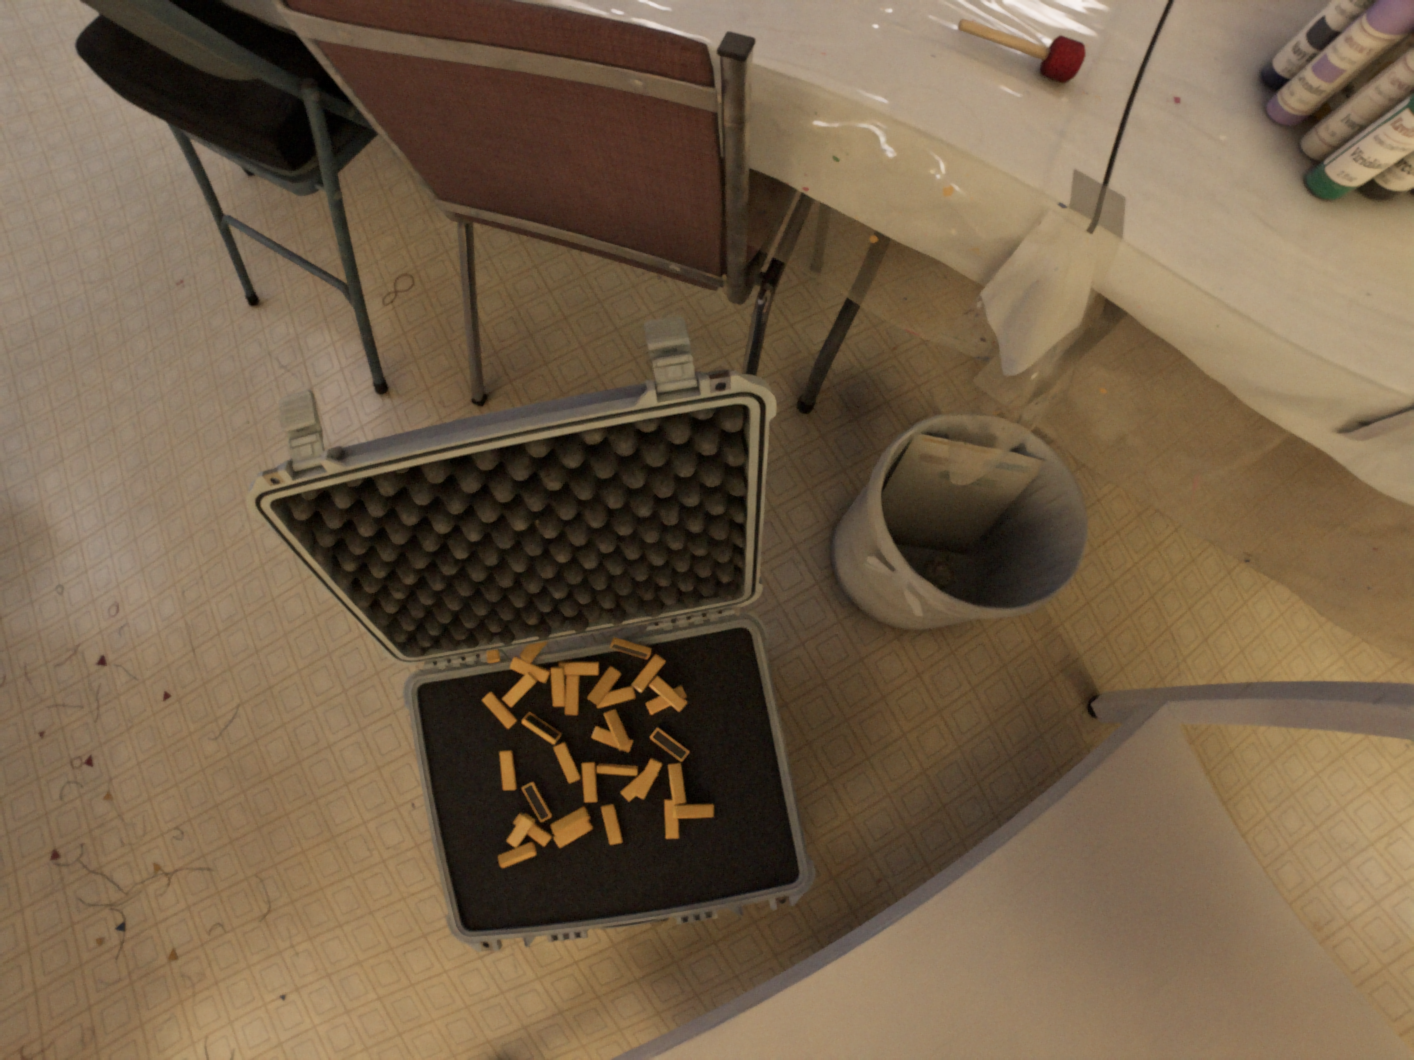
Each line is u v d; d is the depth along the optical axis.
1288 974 0.709
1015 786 0.996
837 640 1.055
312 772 0.991
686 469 0.635
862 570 0.917
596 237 0.652
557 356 1.170
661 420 0.593
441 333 1.183
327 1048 0.874
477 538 0.662
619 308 1.194
